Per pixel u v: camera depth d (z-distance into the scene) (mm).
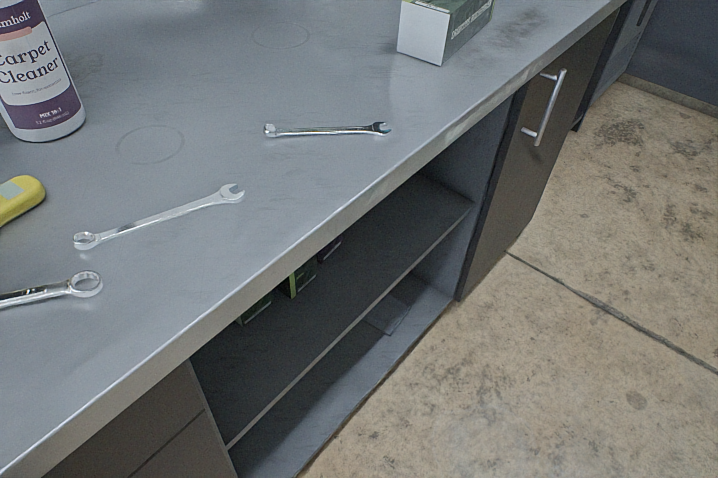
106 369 392
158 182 540
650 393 1377
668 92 2397
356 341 1325
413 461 1228
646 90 2455
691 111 2358
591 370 1417
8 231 484
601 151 2117
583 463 1241
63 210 506
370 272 1015
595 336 1494
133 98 646
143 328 418
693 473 1237
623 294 1605
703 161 2099
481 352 1441
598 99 2396
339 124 626
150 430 527
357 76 706
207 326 440
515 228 1541
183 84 673
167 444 569
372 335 1339
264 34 779
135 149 576
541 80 980
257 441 1139
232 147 586
